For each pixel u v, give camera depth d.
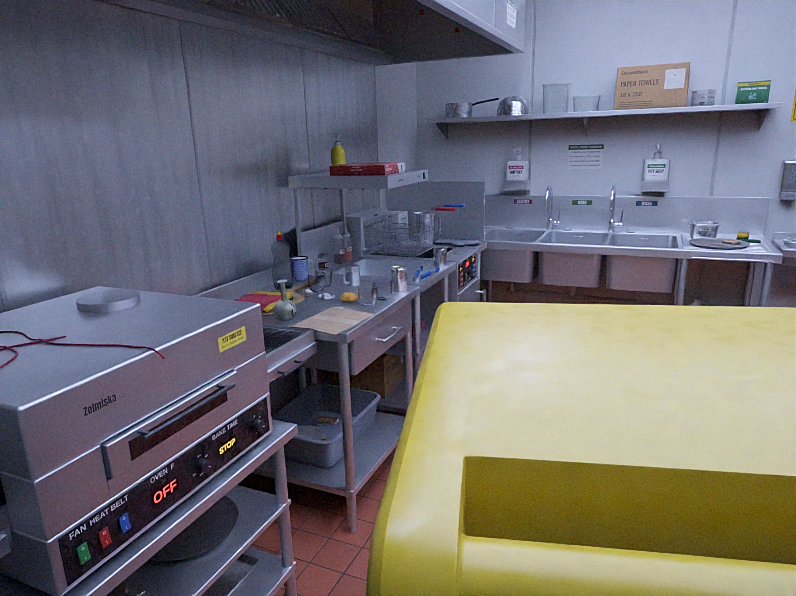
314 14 2.950
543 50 4.039
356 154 3.666
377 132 3.910
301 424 2.890
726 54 3.620
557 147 4.165
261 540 2.370
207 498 1.499
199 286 2.471
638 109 3.628
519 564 0.455
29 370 1.216
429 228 3.573
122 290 1.759
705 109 3.483
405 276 2.657
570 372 0.721
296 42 2.824
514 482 0.550
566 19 3.931
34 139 1.771
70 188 1.891
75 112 1.886
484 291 3.610
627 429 0.585
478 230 3.838
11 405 1.055
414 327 2.889
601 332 0.852
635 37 3.794
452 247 3.695
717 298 3.995
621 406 0.632
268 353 1.922
